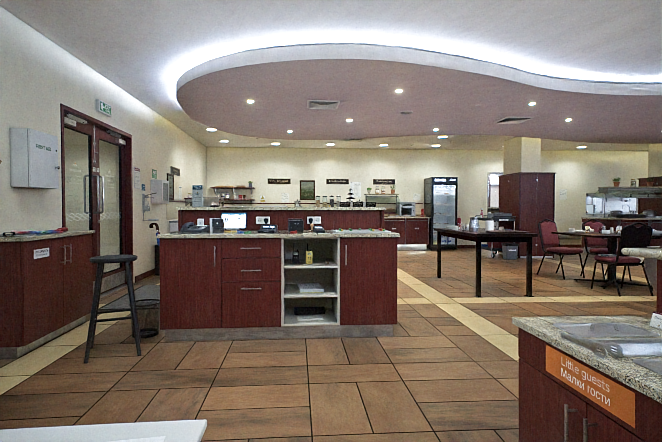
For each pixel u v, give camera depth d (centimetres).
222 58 443.1
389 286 360.9
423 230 1108.4
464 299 513.8
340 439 202.7
